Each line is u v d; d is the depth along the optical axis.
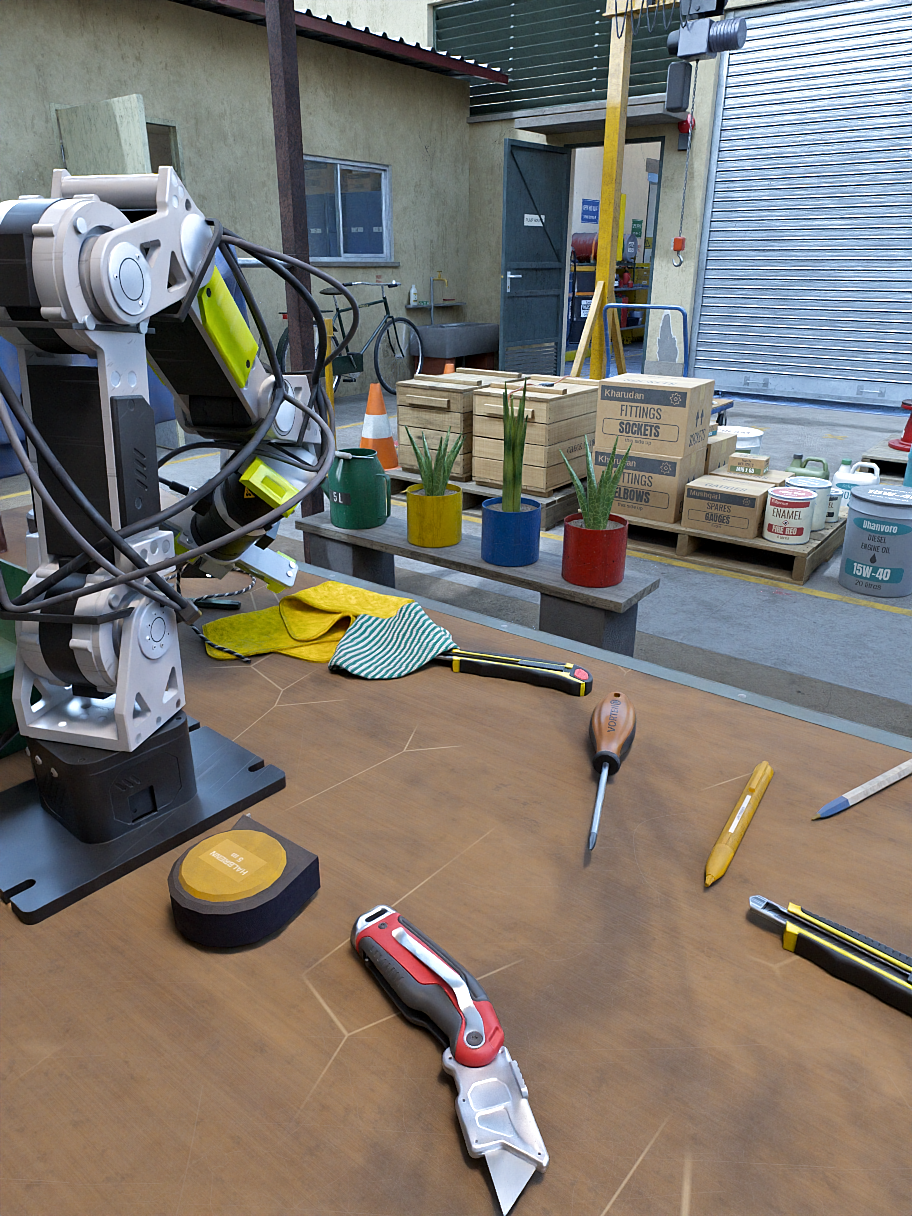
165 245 0.478
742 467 3.591
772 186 6.876
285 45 2.407
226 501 0.680
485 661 0.733
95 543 0.475
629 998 0.414
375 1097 0.365
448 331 7.897
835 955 0.423
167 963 0.434
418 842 0.525
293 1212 0.321
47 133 5.163
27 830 0.520
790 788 0.580
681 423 3.392
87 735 0.499
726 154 7.006
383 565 2.817
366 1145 0.345
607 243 5.689
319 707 0.683
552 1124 0.354
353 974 0.428
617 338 6.132
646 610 3.006
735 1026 0.399
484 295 8.707
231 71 6.051
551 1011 0.407
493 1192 0.328
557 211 7.822
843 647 2.722
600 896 0.481
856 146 6.441
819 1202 0.325
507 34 7.831
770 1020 0.403
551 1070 0.377
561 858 0.511
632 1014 0.406
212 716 0.670
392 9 8.329
